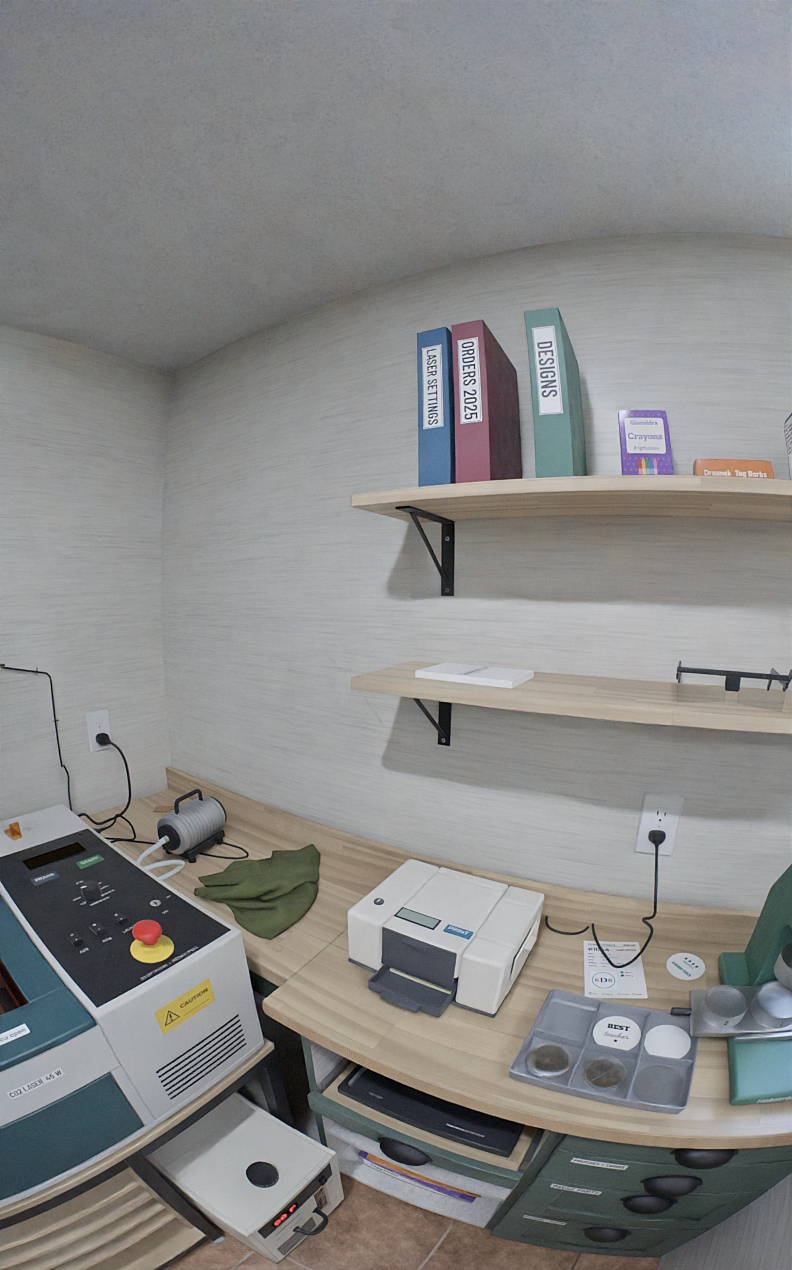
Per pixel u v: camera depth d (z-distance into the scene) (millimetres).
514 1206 382
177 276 744
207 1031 500
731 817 596
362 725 948
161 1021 437
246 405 1054
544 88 291
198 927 566
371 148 447
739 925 547
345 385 905
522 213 578
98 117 281
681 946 590
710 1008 391
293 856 972
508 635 781
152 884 654
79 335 888
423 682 672
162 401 1197
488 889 680
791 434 434
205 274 755
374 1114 543
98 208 480
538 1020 486
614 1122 298
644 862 675
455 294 760
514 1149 441
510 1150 426
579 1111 328
